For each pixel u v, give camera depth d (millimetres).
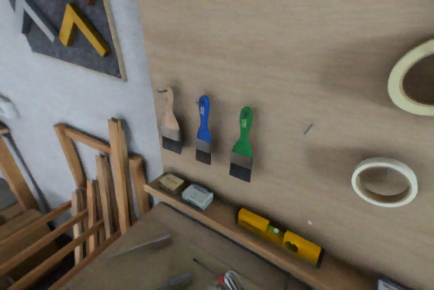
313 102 507
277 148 601
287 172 617
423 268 549
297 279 819
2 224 1670
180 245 890
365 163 474
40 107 1264
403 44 405
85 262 1091
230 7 515
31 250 1151
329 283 608
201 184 826
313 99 505
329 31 443
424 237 519
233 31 533
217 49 571
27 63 1127
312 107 513
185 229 947
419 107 387
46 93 1169
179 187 828
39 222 1266
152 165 992
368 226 569
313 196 608
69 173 1467
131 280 796
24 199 1811
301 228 674
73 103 1091
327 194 585
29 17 926
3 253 1485
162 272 814
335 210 593
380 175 505
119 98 908
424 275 555
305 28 460
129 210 1121
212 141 709
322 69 473
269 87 543
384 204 480
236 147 620
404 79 422
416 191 447
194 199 761
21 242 1538
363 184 531
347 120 490
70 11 775
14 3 942
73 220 1265
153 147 934
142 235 924
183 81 668
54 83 1093
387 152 480
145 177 1061
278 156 610
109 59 815
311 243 632
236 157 631
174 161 850
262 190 689
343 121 494
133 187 1156
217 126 673
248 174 636
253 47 524
